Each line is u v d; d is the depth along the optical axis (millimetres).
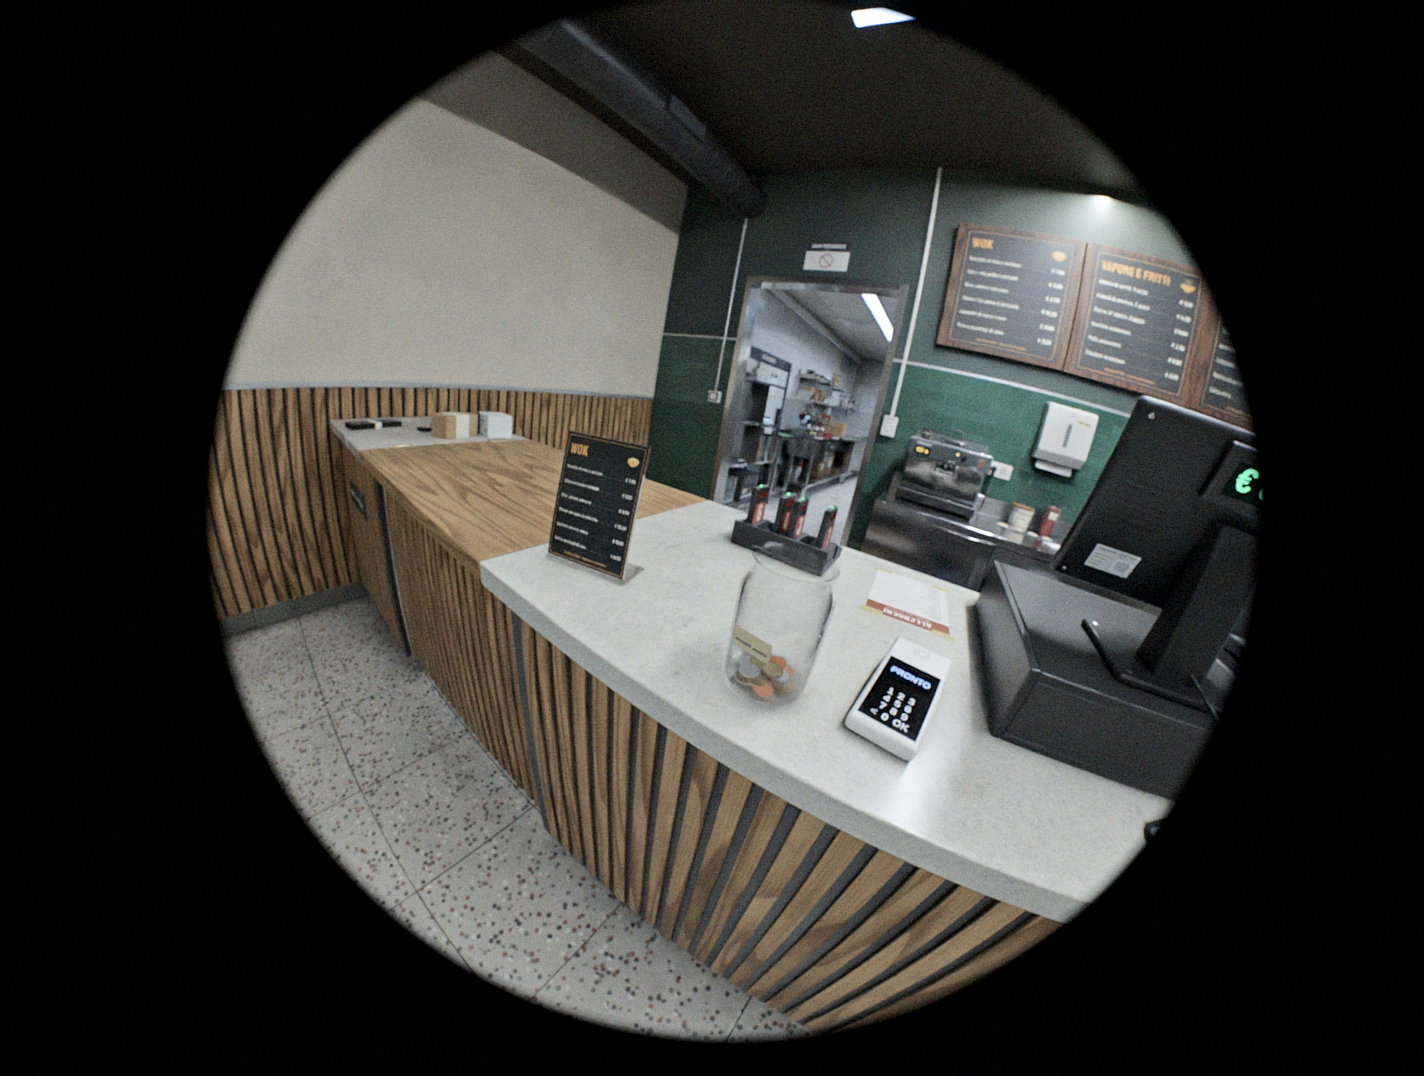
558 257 2004
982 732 367
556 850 852
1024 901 205
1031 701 334
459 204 1424
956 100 1212
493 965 535
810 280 2316
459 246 1517
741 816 415
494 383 1965
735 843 433
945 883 290
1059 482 1819
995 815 264
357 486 1222
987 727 375
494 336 1867
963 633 582
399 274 1339
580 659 428
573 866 822
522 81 1341
